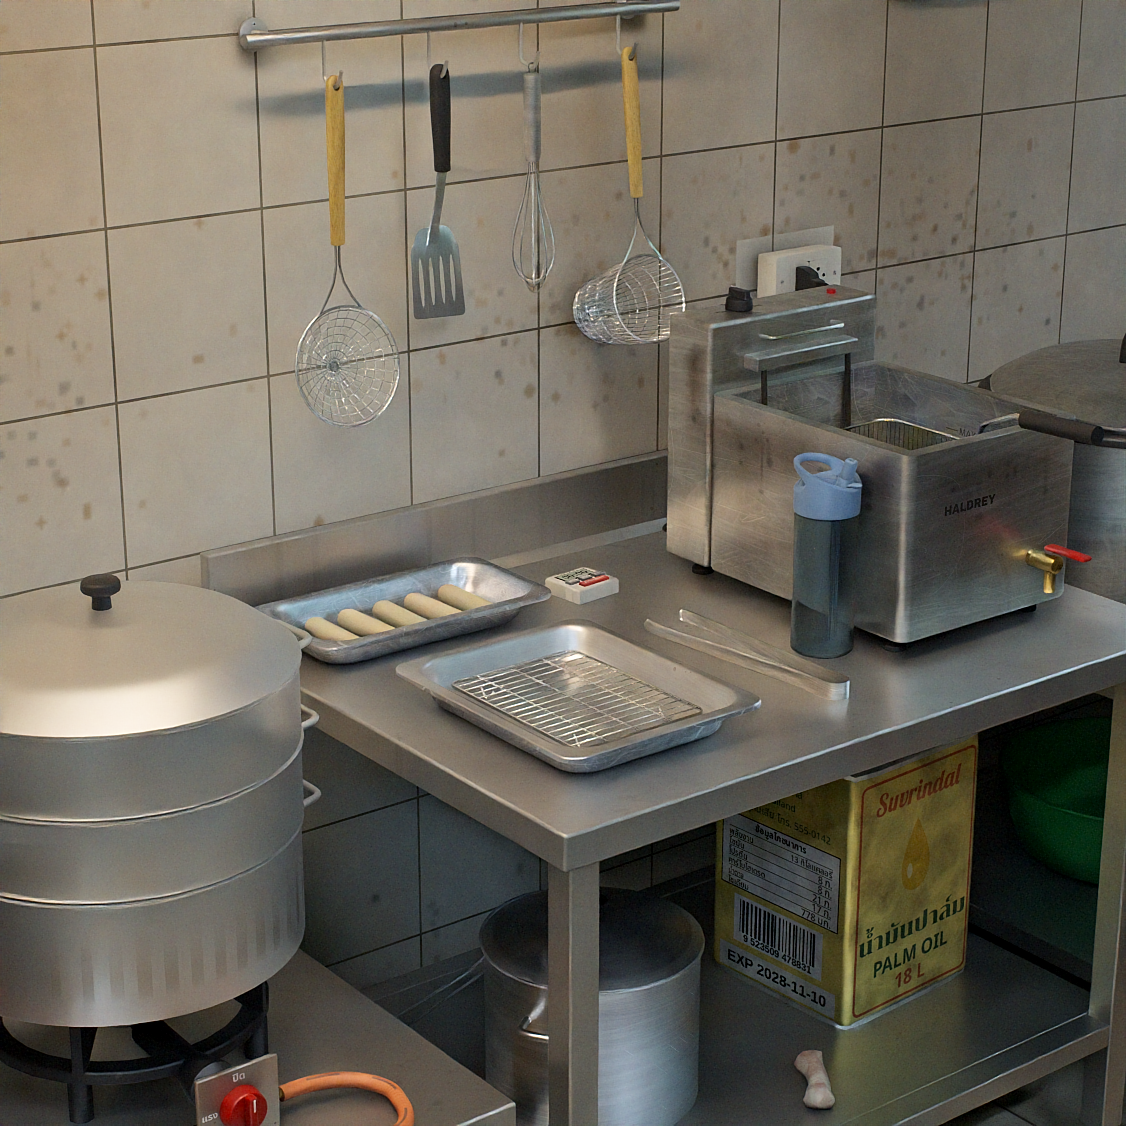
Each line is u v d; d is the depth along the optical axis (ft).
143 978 7.590
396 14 9.367
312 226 9.382
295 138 9.235
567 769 8.081
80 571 9.150
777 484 9.420
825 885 9.754
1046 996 10.139
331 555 9.569
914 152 11.280
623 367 10.533
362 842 10.327
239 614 7.959
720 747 8.315
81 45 8.602
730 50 10.439
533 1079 9.038
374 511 9.915
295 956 8.958
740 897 10.163
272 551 9.393
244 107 9.066
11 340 8.731
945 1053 9.703
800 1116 9.262
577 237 10.192
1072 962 10.503
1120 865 9.701
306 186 9.319
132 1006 7.609
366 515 9.896
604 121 10.121
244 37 8.757
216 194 9.089
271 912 7.857
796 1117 9.255
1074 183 12.017
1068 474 9.377
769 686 8.845
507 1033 9.073
